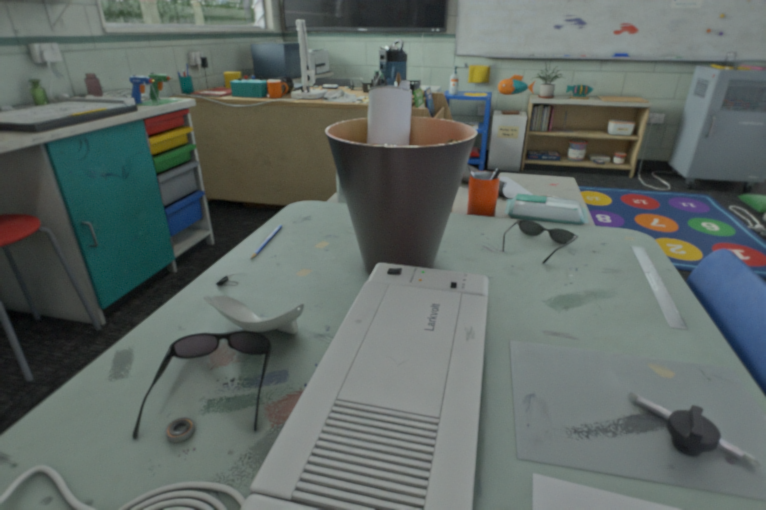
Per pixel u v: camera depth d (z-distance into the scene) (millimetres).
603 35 3570
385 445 390
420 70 4017
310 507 337
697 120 3331
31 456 497
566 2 3531
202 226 2522
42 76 2030
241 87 2682
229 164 2852
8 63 1884
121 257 1900
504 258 931
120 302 1999
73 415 550
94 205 1741
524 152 3868
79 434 524
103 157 1757
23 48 1936
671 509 445
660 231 2747
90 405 564
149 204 2023
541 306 770
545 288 824
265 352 646
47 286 1840
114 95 2219
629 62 3620
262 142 2730
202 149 2850
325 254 944
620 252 959
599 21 3536
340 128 833
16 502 449
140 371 620
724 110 3171
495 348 669
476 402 430
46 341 1769
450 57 3913
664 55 3534
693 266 2333
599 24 3544
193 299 785
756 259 2411
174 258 2229
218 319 732
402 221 749
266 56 3347
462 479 356
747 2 3276
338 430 399
